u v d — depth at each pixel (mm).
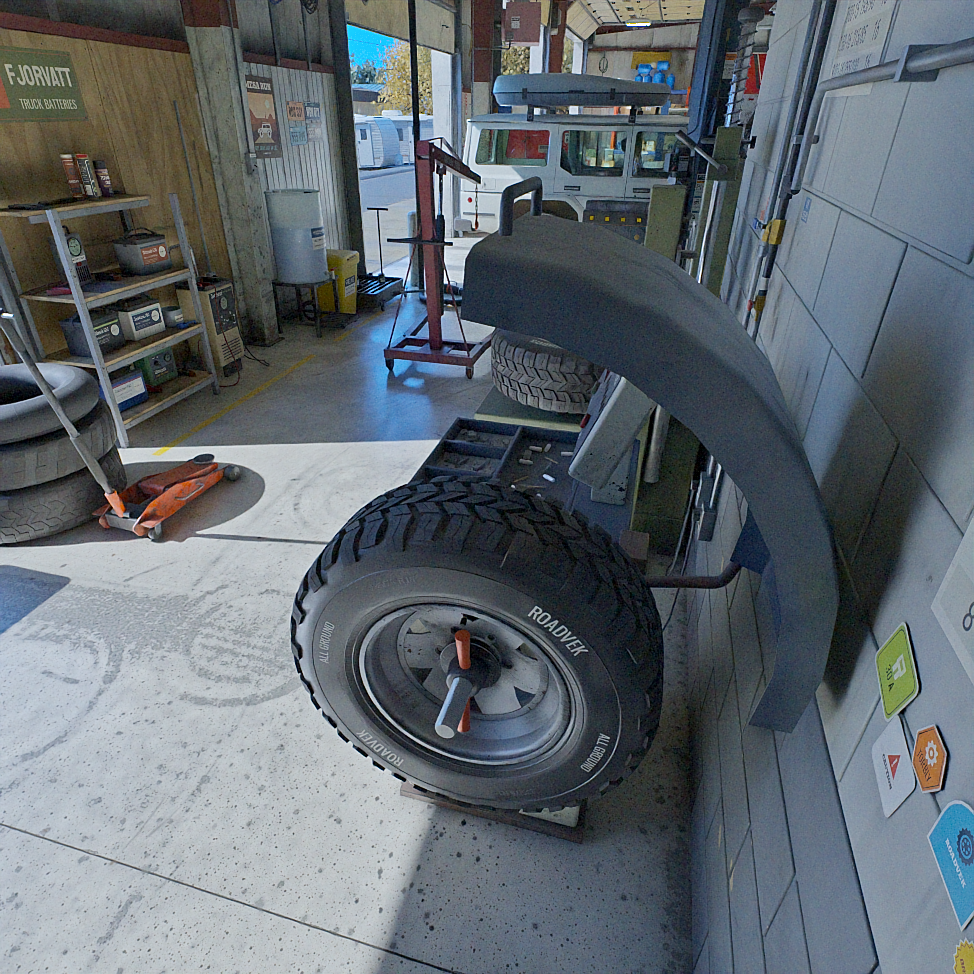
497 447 1723
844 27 1335
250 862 1675
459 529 1003
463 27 10113
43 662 2277
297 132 5811
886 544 753
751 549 1131
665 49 20934
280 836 1736
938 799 572
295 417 4161
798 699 813
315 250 5406
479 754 1270
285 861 1678
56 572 2725
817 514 686
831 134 1315
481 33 10021
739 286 2394
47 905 1579
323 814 1792
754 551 1130
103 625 2445
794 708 822
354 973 1461
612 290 647
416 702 1310
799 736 959
